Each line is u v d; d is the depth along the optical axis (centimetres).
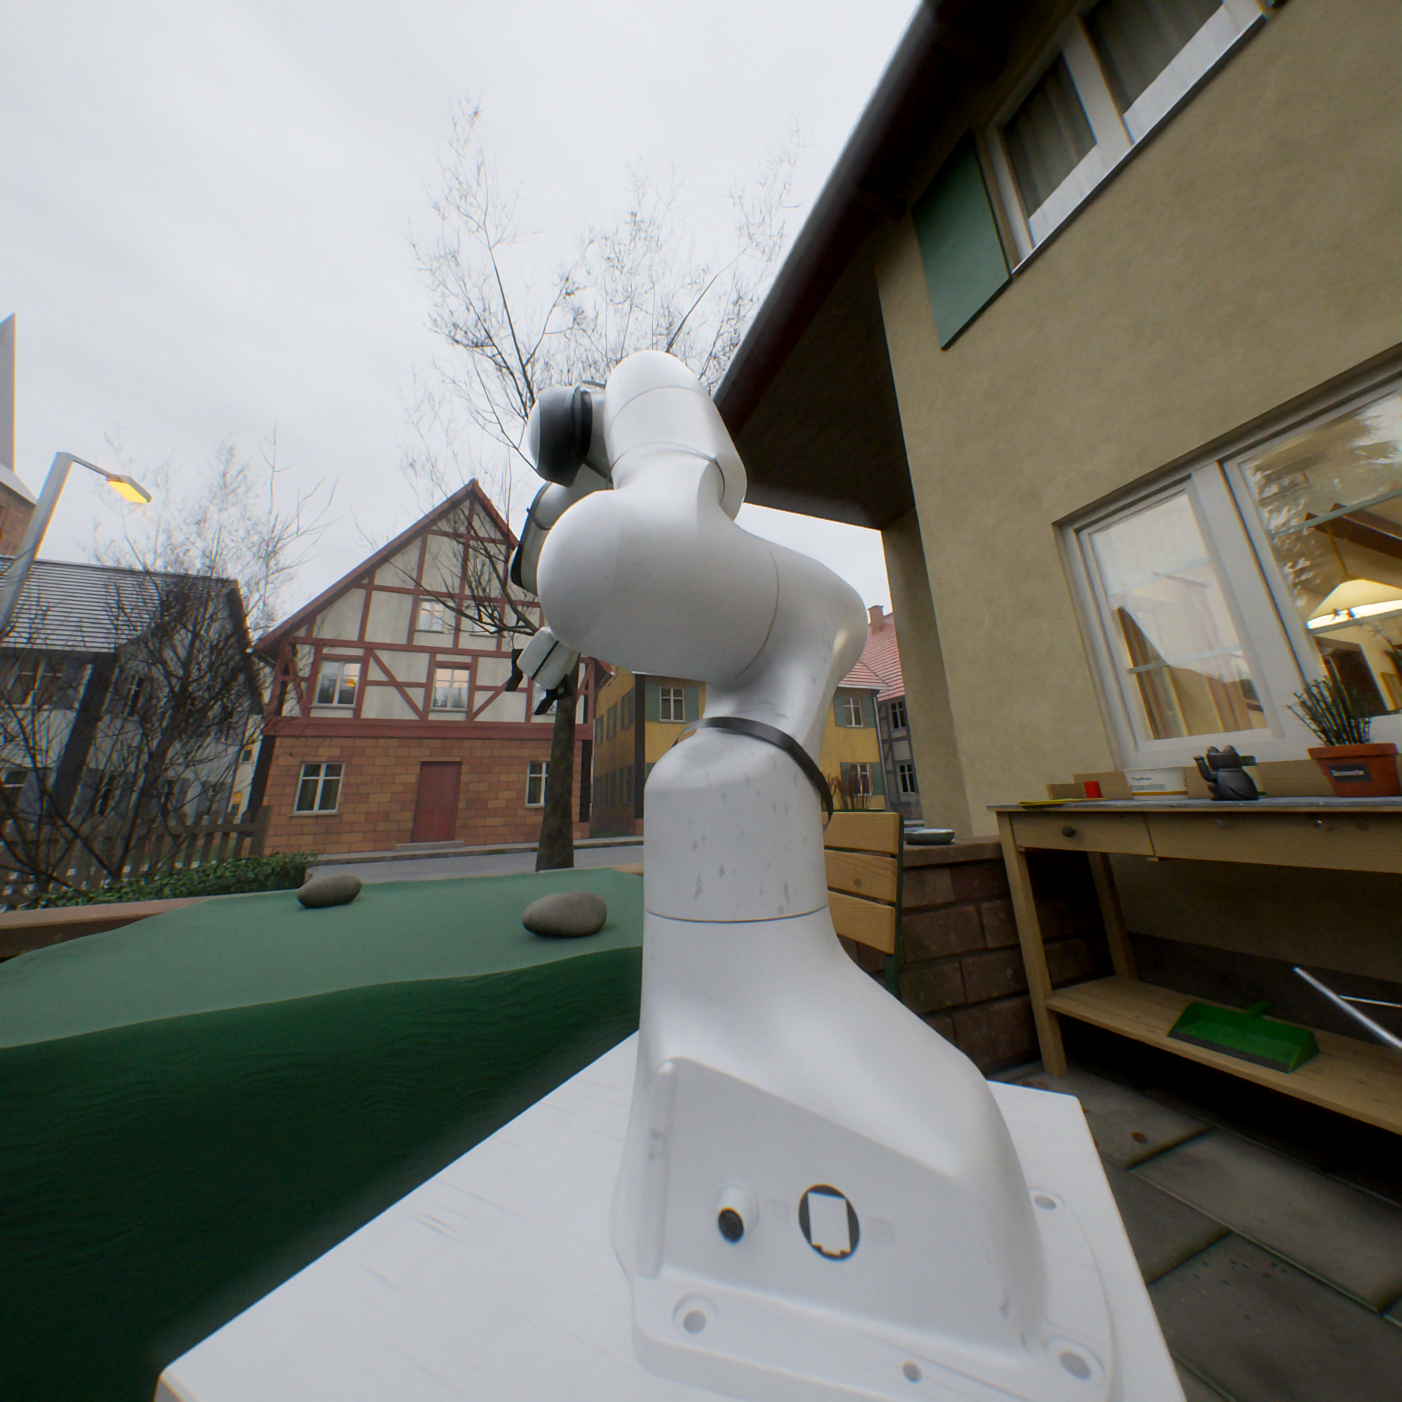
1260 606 178.7
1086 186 260.2
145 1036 38.7
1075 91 269.5
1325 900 155.0
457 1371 18.5
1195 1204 112.4
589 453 52.6
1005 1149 21.4
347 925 76.4
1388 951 143.5
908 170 361.7
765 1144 21.1
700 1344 18.2
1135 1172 122.4
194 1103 37.8
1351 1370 79.7
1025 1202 20.7
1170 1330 86.5
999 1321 17.7
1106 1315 18.7
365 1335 19.9
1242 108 188.7
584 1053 48.5
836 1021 23.3
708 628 29.0
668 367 43.9
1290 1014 159.9
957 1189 19.0
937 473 314.1
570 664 102.4
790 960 24.7
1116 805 151.5
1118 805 151.0
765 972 24.2
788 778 28.0
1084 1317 18.7
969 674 280.9
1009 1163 21.0
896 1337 18.2
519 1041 46.8
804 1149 20.7
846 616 35.9
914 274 347.5
